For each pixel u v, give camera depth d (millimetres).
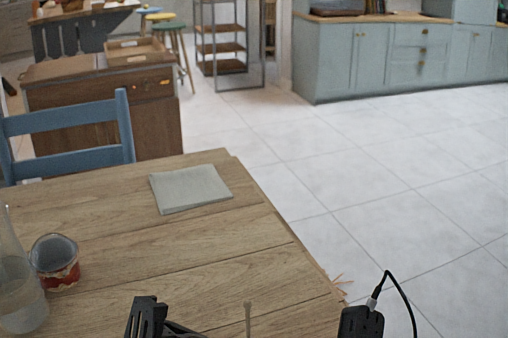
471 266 1768
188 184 994
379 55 3540
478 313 1509
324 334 609
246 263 757
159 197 942
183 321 636
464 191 2343
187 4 6178
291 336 608
